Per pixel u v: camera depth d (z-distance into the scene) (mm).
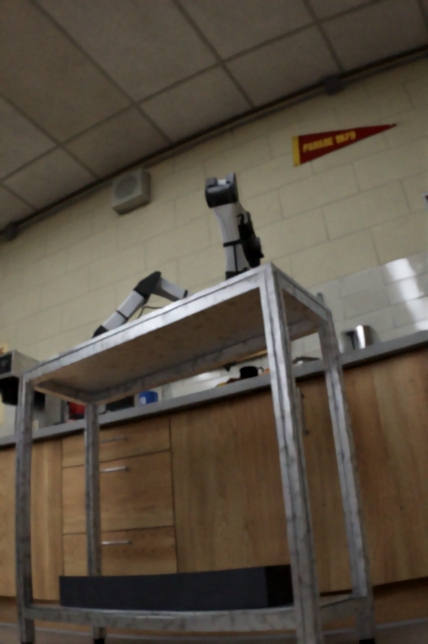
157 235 3365
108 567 1965
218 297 1430
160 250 3298
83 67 2958
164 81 3121
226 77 3130
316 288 2685
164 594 1278
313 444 1785
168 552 1875
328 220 2803
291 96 3290
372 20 2763
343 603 1104
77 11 2604
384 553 1524
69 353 1726
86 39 2782
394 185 2686
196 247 3169
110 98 3199
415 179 2638
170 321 1504
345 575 1553
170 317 1509
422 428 1625
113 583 1384
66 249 3757
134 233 3470
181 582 1263
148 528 1965
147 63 2987
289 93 3266
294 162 3058
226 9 2688
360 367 1809
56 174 3757
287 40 2895
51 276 3724
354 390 1789
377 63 3046
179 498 1943
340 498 1666
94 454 1980
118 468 2070
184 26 2773
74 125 3365
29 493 1669
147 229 3425
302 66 3073
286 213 2950
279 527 1724
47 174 3745
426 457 1583
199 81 3144
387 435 1674
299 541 1062
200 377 2814
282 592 1174
